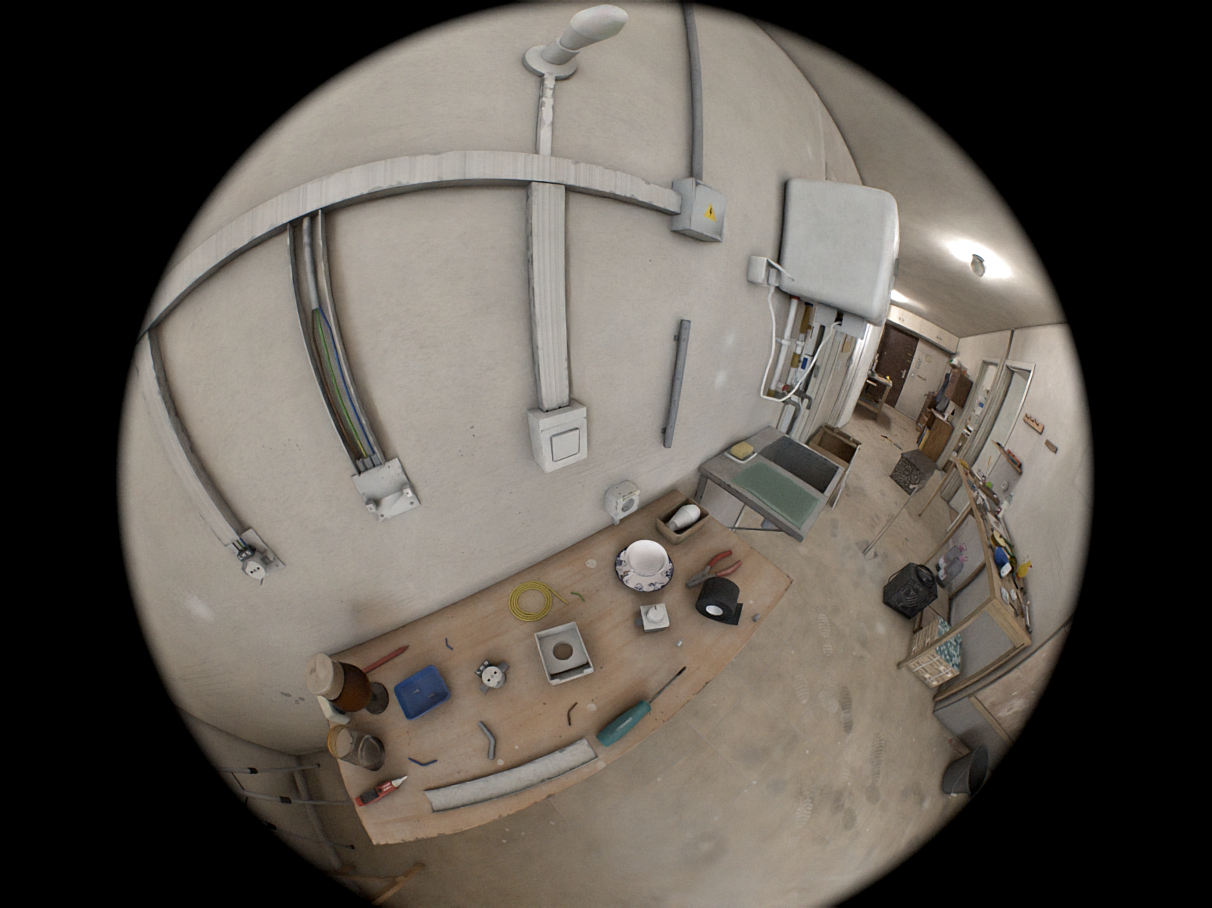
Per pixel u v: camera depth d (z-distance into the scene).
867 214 0.261
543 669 0.431
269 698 0.221
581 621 0.514
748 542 1.651
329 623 0.329
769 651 1.082
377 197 0.125
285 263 0.099
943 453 2.351
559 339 0.348
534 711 0.367
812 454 0.974
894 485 2.156
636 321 0.430
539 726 0.346
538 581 0.583
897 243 0.299
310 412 0.206
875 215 0.246
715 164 0.288
